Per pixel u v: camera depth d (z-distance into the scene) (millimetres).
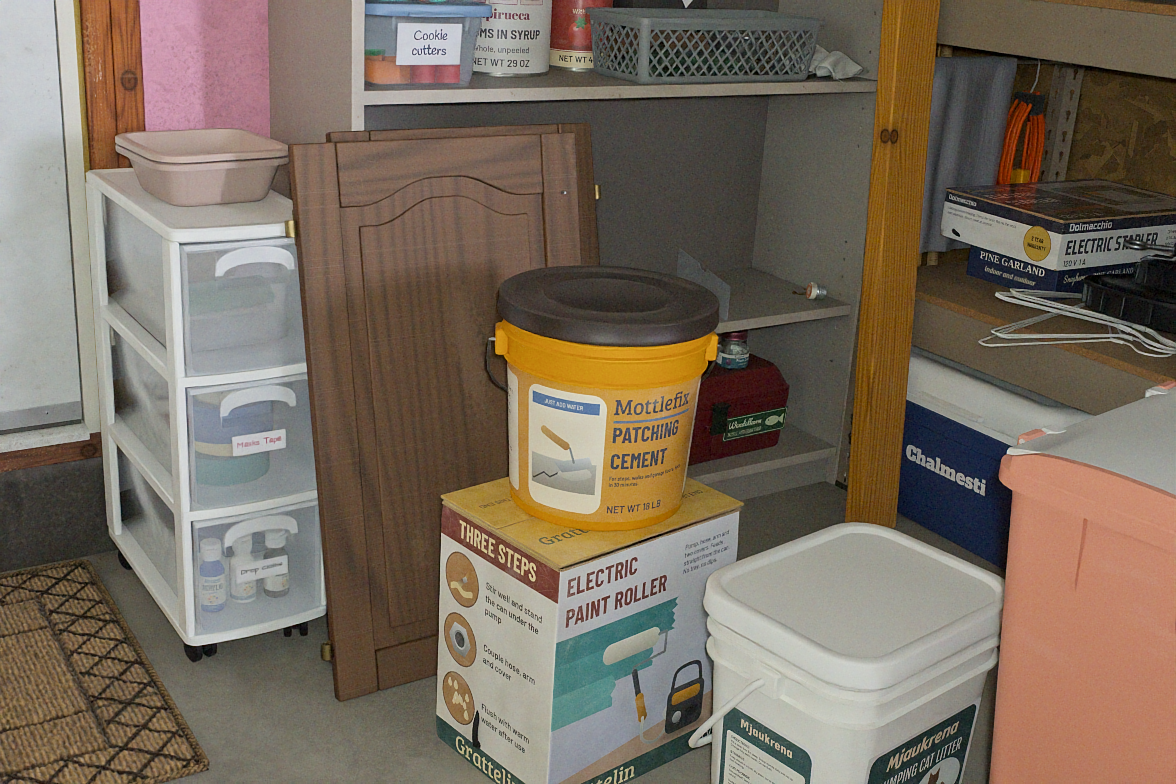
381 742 1692
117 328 1859
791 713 1392
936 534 2372
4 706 1705
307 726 1715
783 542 2305
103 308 1911
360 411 1735
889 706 1363
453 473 1816
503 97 1928
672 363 1482
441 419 1796
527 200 1833
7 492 2010
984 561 2281
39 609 1935
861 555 1550
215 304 1740
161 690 1756
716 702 1485
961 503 2298
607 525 1532
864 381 2273
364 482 1751
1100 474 1066
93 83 1898
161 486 1787
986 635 1429
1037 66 2632
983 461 2239
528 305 1478
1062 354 2086
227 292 1756
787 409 2635
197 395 1675
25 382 1975
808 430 2592
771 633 1373
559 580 1460
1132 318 2011
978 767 1718
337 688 1761
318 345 1685
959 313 2247
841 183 2429
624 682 1582
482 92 1907
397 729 1720
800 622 1393
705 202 2551
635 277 1634
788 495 2495
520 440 1546
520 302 1487
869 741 1364
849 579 1491
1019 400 2172
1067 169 2607
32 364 1972
